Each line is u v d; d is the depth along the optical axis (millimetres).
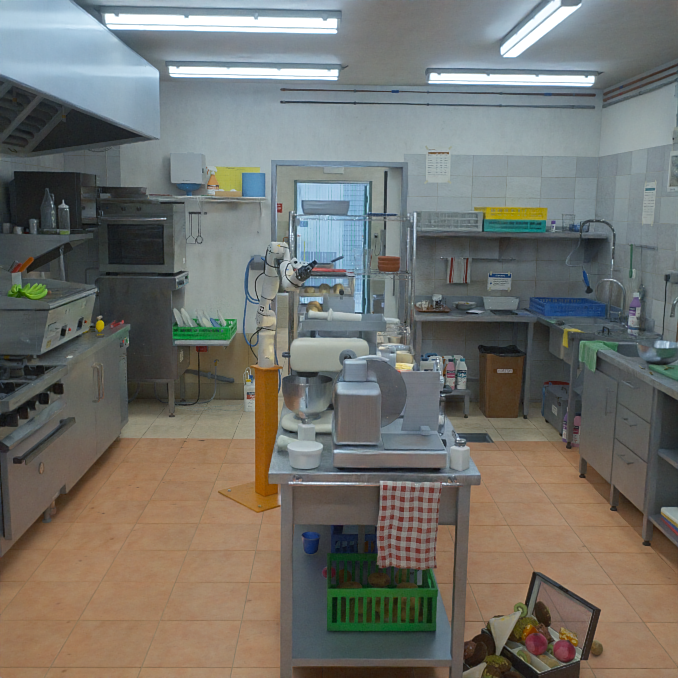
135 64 4692
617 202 6377
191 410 6726
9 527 3571
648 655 3121
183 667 2996
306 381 3099
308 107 6705
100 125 5388
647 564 3924
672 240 5363
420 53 5276
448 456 2776
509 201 6870
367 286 12332
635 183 6013
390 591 2853
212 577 3718
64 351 4630
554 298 6963
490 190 6851
